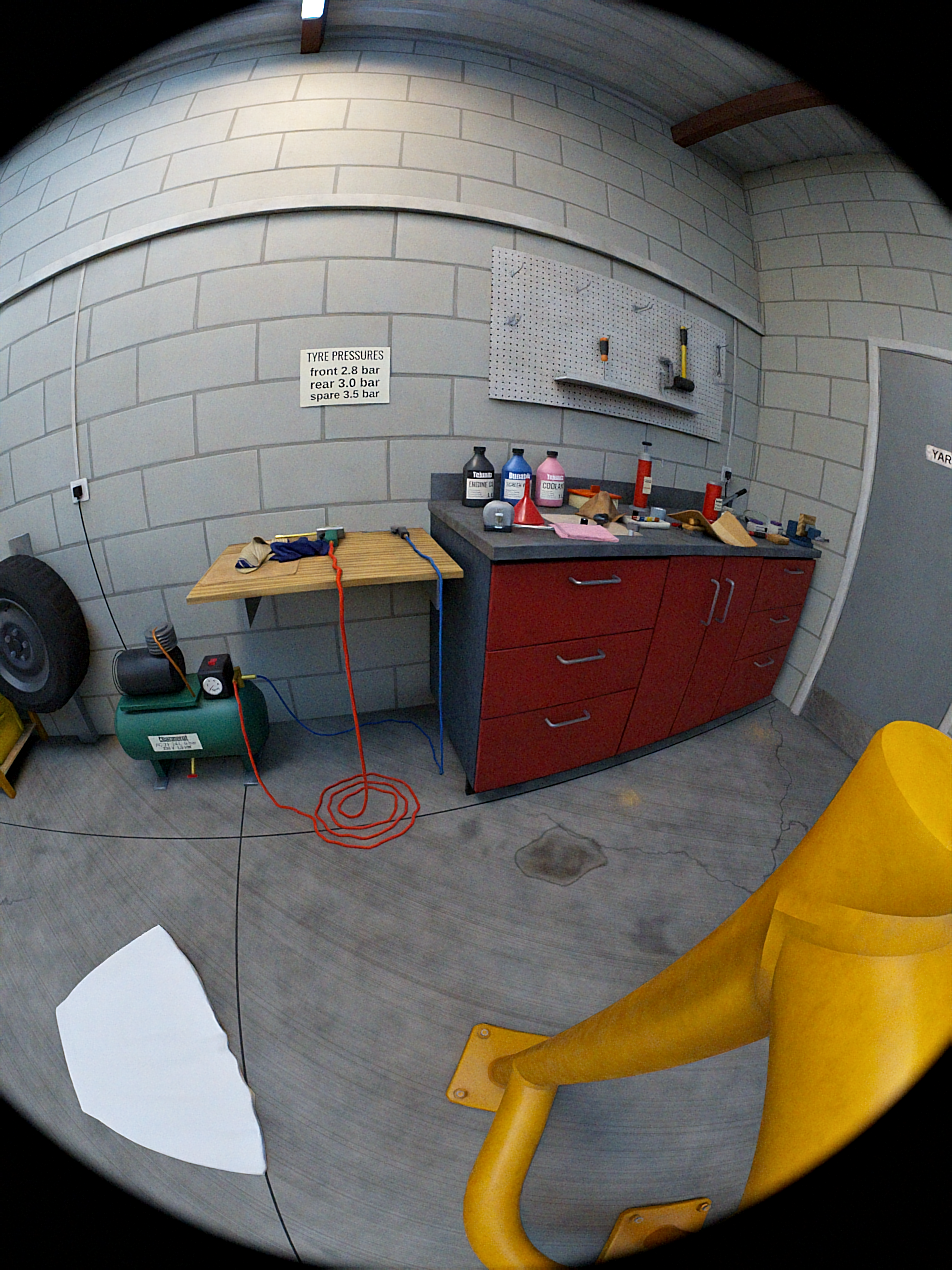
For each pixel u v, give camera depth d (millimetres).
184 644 1374
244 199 701
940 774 51
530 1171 254
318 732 1617
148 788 1203
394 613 1582
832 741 1415
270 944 794
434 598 1158
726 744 1528
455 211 906
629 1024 155
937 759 56
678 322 1286
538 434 1417
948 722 727
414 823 1238
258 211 733
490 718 1124
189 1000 561
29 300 524
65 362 748
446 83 533
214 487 1176
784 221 834
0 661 900
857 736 1259
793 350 1256
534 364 1263
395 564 1062
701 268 1182
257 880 973
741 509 1885
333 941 837
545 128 730
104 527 1081
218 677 1165
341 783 1377
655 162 842
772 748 1464
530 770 1280
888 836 53
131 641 1291
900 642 1030
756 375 1522
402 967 789
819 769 1286
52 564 1041
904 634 1006
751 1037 77
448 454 1367
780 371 1394
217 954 724
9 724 1033
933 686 836
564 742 1266
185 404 1016
